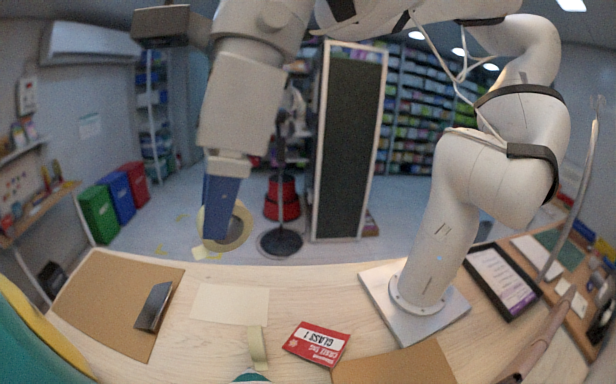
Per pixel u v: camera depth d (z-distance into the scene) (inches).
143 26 3.17
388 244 74.62
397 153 133.06
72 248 42.02
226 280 14.91
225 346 9.95
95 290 9.93
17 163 17.03
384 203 103.78
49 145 31.27
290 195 82.98
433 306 12.42
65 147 39.63
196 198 95.13
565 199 32.61
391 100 117.42
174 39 4.14
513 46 8.17
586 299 7.77
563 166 36.17
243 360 9.34
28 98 16.24
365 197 67.98
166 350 8.49
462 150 8.73
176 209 84.41
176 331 9.96
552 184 6.01
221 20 4.16
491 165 7.17
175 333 9.80
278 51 5.18
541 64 6.58
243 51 4.64
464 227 9.67
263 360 9.39
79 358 3.56
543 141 5.31
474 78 114.35
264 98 5.12
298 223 84.08
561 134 4.92
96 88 50.92
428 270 11.36
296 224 83.36
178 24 3.67
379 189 118.82
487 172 7.32
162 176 102.74
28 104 16.89
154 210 81.20
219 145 5.02
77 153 46.63
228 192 5.92
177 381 6.92
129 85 72.79
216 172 5.17
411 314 12.27
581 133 27.69
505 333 9.44
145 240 62.72
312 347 10.19
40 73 19.04
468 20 8.78
